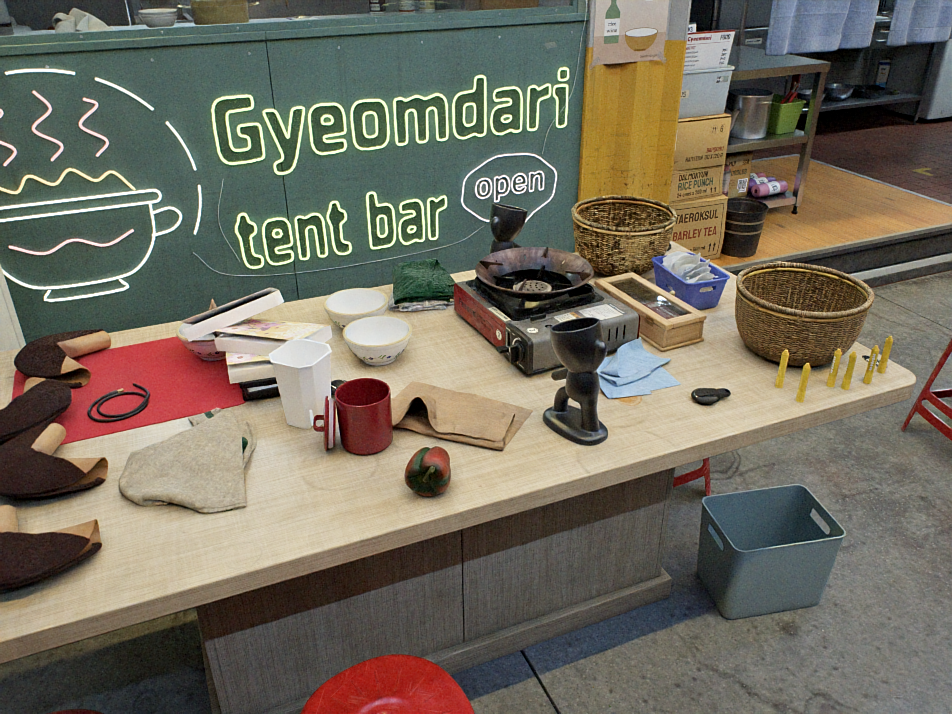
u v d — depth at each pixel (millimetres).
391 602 1771
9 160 2232
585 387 1438
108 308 2530
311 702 1331
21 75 2164
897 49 7025
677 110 3015
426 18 2524
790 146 6308
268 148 2506
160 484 1354
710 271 2006
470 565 1817
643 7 2772
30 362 1658
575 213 2117
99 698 1880
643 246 2048
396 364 1746
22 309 2430
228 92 2388
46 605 1139
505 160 2848
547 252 1949
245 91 2405
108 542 1253
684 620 2072
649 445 1470
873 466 2643
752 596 2034
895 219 4004
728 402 1598
